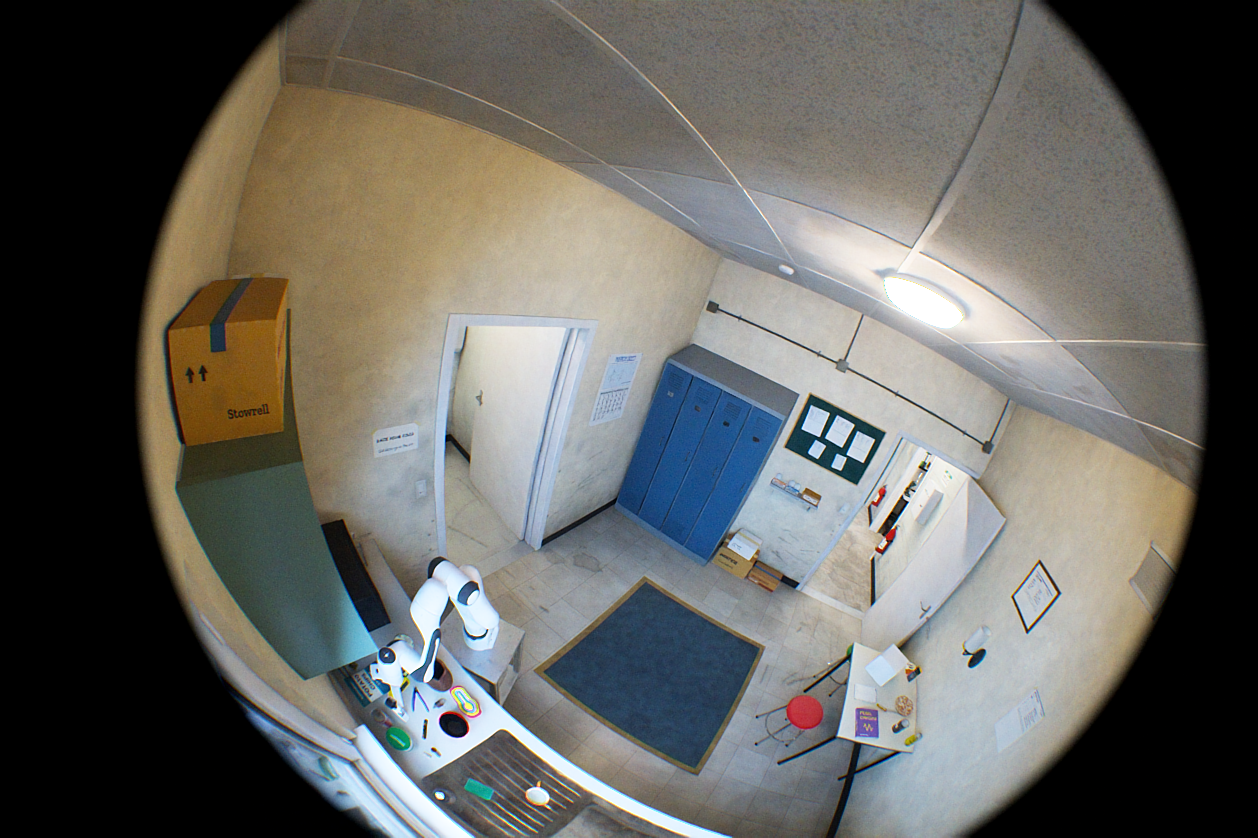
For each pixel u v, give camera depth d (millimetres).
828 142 516
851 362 3020
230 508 163
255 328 229
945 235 605
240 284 255
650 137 834
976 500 2181
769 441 3007
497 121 878
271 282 338
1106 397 504
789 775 1225
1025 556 1240
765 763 1348
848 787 989
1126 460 551
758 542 3465
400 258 1008
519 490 2754
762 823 800
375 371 1096
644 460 3611
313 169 499
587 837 414
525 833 309
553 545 2986
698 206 1570
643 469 3629
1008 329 855
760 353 3417
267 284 322
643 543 3490
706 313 3625
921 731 987
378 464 1233
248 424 243
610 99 625
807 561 3363
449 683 790
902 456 5540
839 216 903
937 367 2624
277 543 257
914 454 4880
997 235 436
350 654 407
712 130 672
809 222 1110
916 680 1519
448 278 1253
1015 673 663
